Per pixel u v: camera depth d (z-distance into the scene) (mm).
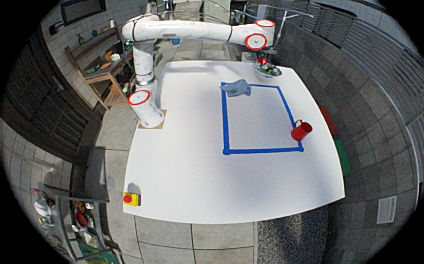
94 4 495
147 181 568
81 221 620
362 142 843
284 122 800
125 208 467
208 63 1141
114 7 925
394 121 453
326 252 590
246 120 794
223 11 3514
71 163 957
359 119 890
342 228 672
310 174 613
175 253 785
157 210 489
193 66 1105
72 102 1025
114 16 1101
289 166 642
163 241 872
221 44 3257
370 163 697
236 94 886
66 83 837
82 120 1239
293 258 685
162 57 2715
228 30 337
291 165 645
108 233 772
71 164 953
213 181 594
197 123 768
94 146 1425
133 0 1225
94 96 1442
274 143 717
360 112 867
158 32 294
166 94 892
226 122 780
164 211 491
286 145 712
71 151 1004
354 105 939
